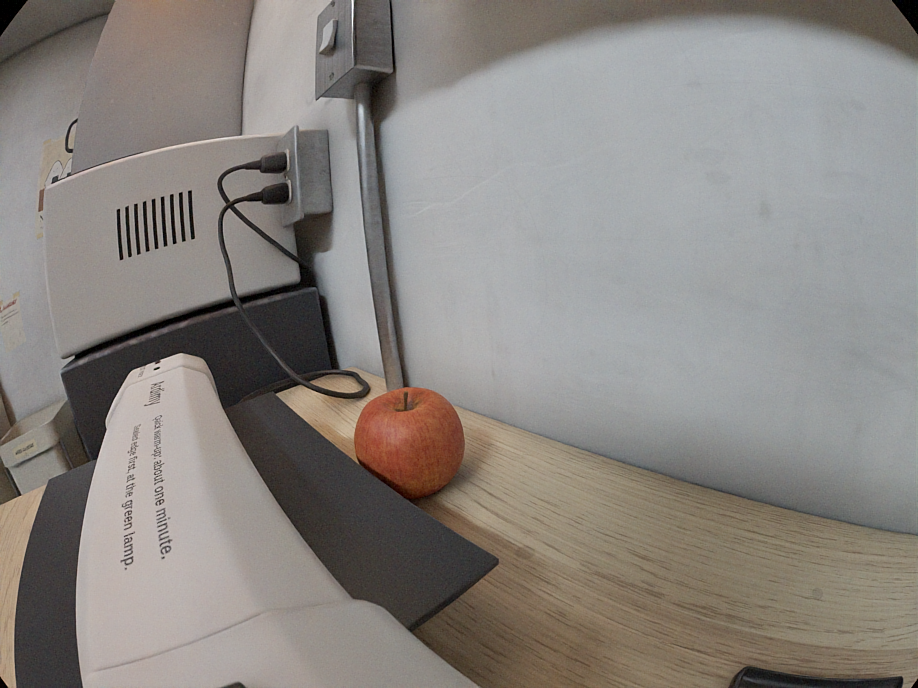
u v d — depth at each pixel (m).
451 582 0.101
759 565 0.106
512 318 0.249
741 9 0.067
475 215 0.244
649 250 0.168
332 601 0.062
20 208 0.440
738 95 0.099
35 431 0.498
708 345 0.158
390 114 0.272
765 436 0.141
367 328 0.395
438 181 0.258
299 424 0.215
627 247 0.176
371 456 0.184
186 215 0.309
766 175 0.108
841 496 0.102
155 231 0.285
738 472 0.156
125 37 0.270
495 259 0.244
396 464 0.179
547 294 0.223
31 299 0.597
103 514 0.064
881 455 0.080
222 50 0.494
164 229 0.293
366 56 0.225
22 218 0.466
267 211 0.382
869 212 0.068
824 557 0.086
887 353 0.076
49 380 0.709
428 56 0.221
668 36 0.108
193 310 0.342
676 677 0.073
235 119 0.598
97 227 0.226
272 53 0.430
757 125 0.100
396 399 0.211
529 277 0.229
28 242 0.528
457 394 0.316
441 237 0.274
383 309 0.327
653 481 0.187
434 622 0.121
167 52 0.390
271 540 0.076
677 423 0.181
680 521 0.152
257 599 0.052
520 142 0.200
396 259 0.323
